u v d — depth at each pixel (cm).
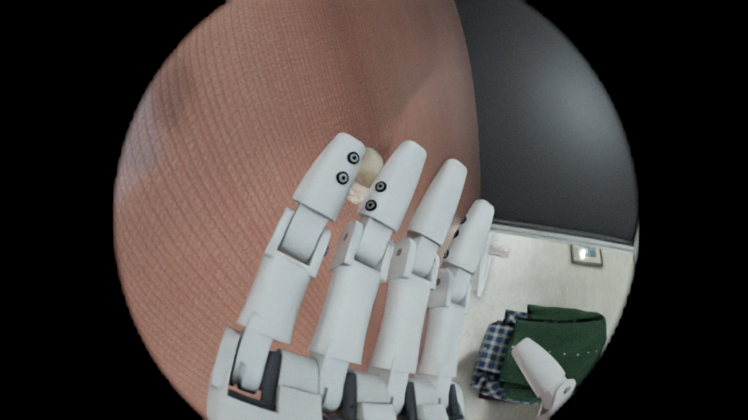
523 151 62.9
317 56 13.0
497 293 126.9
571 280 111.8
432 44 29.4
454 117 41.6
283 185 12.9
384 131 21.2
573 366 55.8
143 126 5.2
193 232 8.6
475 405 80.3
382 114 20.5
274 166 12.2
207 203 9.1
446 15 35.6
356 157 6.4
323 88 14.1
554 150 56.4
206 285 9.3
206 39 6.3
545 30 32.8
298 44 11.4
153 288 6.6
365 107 18.3
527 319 88.0
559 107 47.5
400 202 7.3
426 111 29.3
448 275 8.3
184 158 7.7
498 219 82.2
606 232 56.6
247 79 9.5
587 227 61.8
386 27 18.8
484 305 123.8
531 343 6.7
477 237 8.6
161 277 7.1
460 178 8.5
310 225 6.1
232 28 7.3
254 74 9.7
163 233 7.2
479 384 79.5
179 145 7.3
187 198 8.2
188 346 7.9
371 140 19.7
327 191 6.1
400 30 21.1
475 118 62.1
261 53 9.6
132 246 5.6
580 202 59.4
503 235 160.4
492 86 55.9
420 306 7.1
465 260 8.4
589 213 58.8
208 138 8.6
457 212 50.7
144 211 6.2
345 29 14.3
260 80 10.1
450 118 39.2
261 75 10.1
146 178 6.1
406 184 7.3
